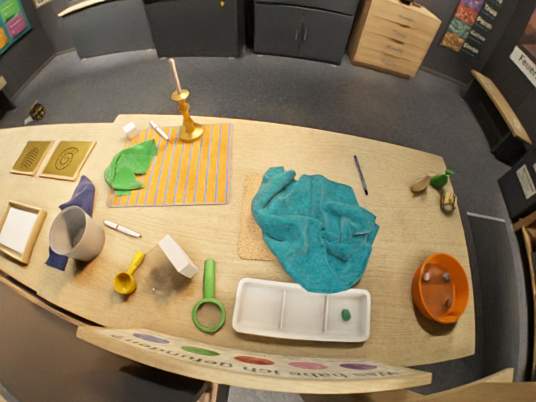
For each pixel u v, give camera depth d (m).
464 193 1.549
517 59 1.368
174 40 2.095
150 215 0.592
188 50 2.209
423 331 0.463
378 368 0.313
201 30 1.988
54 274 0.495
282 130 0.747
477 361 0.942
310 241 0.542
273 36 2.086
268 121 1.784
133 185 0.620
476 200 1.523
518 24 1.118
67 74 2.290
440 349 0.437
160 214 0.594
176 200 0.612
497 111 1.933
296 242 0.529
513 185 1.422
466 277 0.477
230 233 0.577
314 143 0.725
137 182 0.620
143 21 2.067
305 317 0.486
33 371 0.147
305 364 0.351
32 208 0.607
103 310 0.469
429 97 2.162
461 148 1.802
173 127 0.741
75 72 2.290
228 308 0.494
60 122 1.812
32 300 0.475
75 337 0.357
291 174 0.617
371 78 2.210
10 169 0.709
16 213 0.602
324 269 0.502
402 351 0.444
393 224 0.601
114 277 0.509
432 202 0.640
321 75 2.153
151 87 2.007
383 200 0.636
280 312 0.490
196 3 1.719
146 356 0.250
